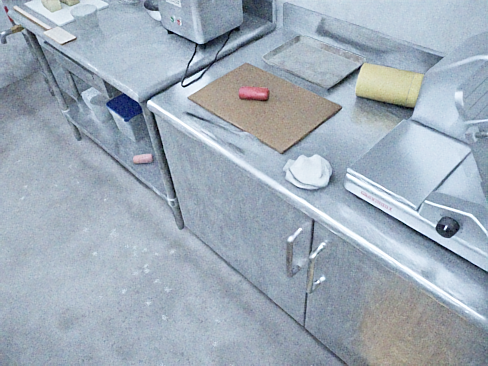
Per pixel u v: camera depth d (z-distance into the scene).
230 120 1.351
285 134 1.281
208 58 1.679
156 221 2.251
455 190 0.980
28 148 2.777
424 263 0.947
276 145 1.248
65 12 2.060
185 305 1.892
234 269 2.005
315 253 1.148
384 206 1.000
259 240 1.470
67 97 3.177
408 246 0.982
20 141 2.837
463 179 1.002
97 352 1.770
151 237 2.178
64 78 2.939
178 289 1.952
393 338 1.171
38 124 2.959
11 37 3.220
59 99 2.541
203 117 1.359
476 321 0.858
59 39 1.860
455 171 1.023
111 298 1.945
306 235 1.208
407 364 1.193
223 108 1.400
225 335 1.780
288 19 1.763
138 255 2.104
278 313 1.831
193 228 1.942
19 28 2.544
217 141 1.302
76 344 1.802
